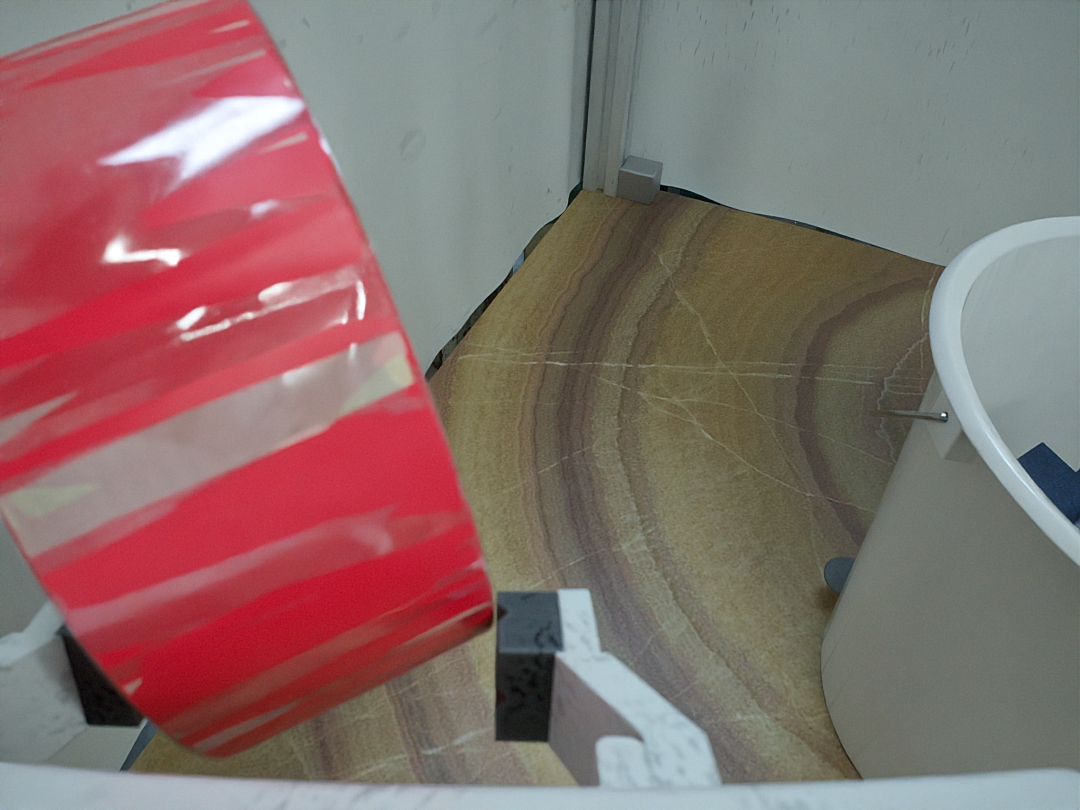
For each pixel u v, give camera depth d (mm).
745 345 690
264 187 85
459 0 506
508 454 600
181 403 82
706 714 459
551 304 727
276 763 436
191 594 87
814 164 783
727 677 476
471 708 462
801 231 820
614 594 517
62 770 75
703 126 814
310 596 94
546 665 109
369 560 95
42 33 256
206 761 436
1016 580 271
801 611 507
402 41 474
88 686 110
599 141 822
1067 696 269
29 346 78
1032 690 283
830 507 567
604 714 99
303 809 72
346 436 88
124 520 82
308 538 90
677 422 625
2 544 316
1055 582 253
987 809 72
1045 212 703
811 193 806
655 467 592
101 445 80
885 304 735
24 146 84
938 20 639
